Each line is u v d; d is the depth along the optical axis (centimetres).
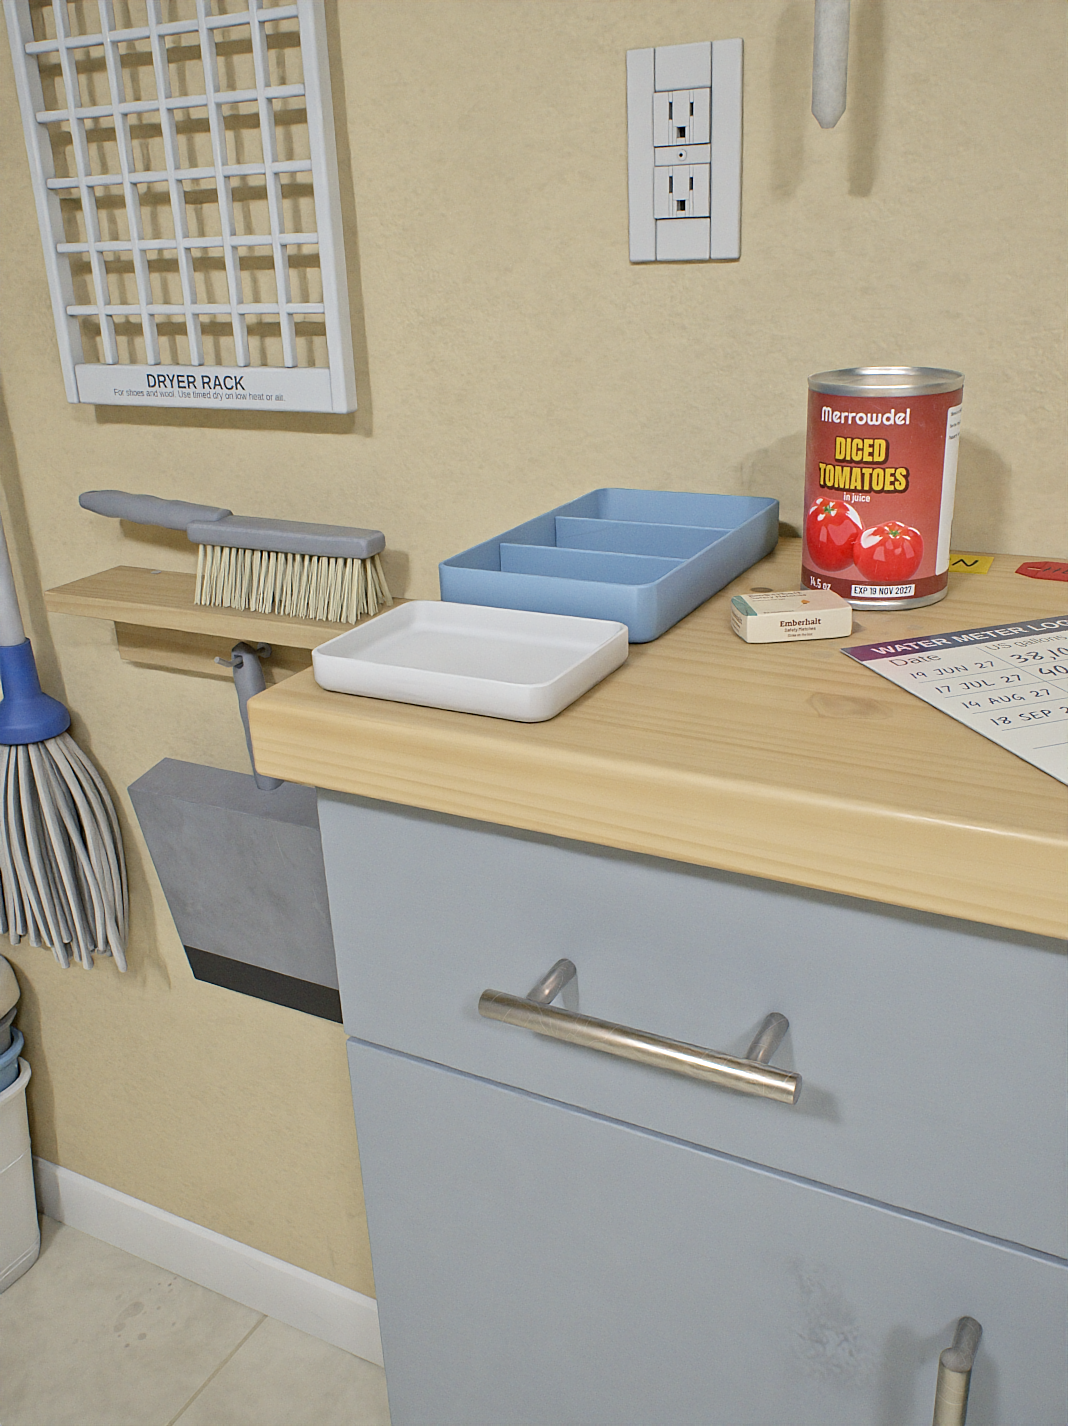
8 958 137.2
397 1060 63.0
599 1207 59.9
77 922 114.6
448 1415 71.5
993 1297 50.9
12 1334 135.5
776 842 45.4
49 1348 133.6
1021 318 68.0
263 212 88.5
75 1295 140.1
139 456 102.2
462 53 77.6
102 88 91.3
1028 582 66.7
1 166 98.4
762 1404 59.3
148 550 105.4
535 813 50.2
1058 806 42.5
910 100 66.9
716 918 50.9
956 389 60.4
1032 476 70.6
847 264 71.3
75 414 103.9
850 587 63.3
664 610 60.3
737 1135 54.3
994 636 58.4
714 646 59.4
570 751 48.7
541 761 49.2
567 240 78.6
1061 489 70.1
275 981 110.8
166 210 92.3
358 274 86.6
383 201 83.7
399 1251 68.4
